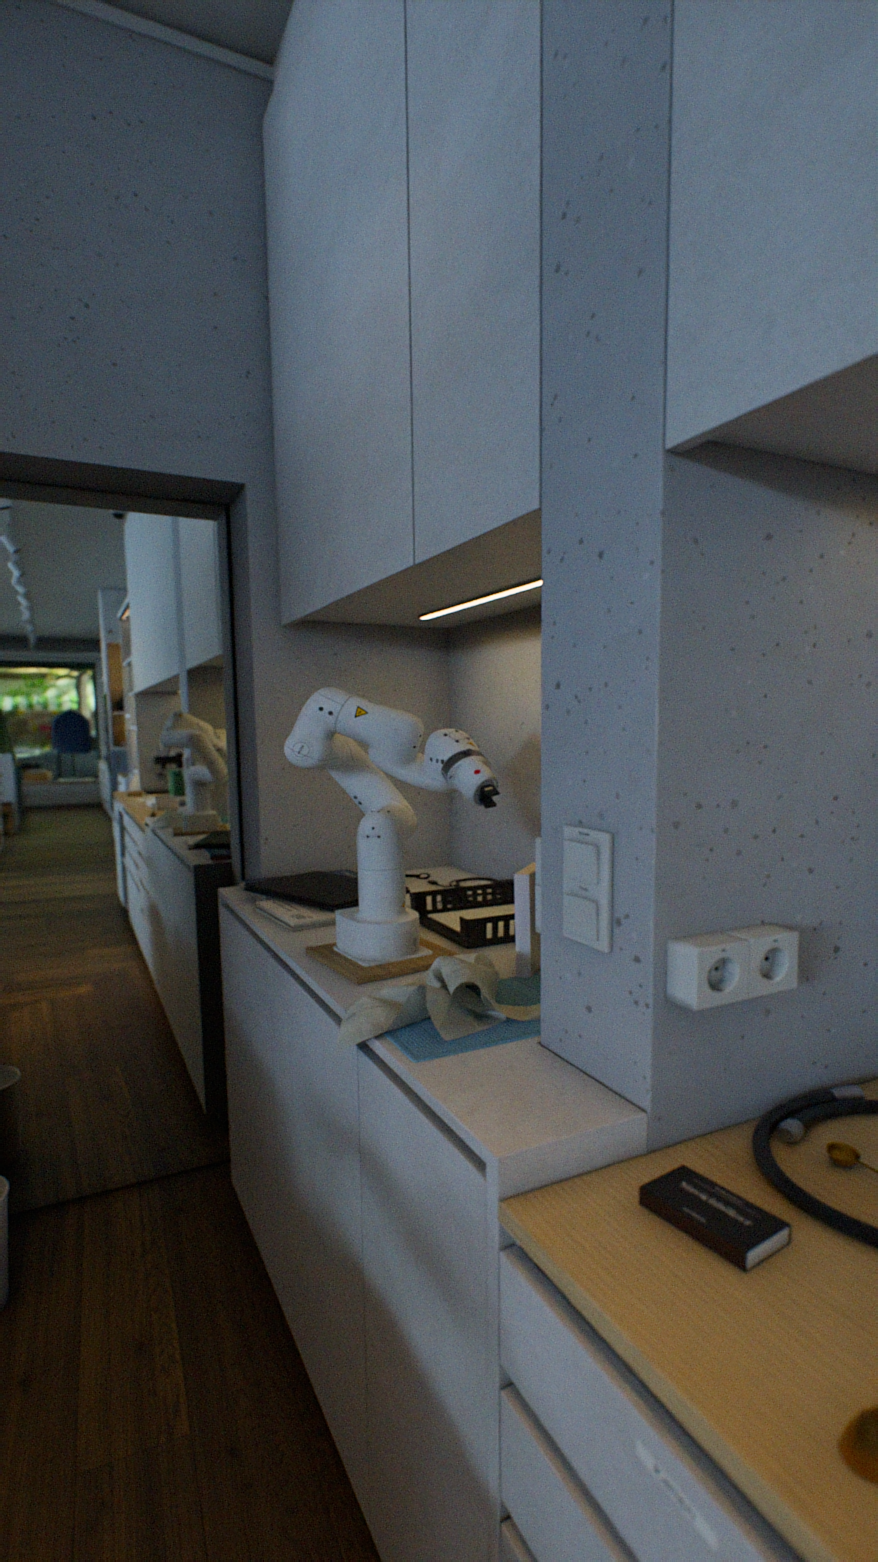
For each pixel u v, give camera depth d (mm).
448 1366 837
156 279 1729
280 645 1932
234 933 1763
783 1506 434
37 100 1599
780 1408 494
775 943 789
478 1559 799
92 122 1646
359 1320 1109
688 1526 506
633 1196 718
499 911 1620
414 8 1093
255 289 1824
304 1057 1288
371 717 1244
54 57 1605
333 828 2041
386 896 1275
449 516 1094
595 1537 604
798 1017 879
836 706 857
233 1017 1839
